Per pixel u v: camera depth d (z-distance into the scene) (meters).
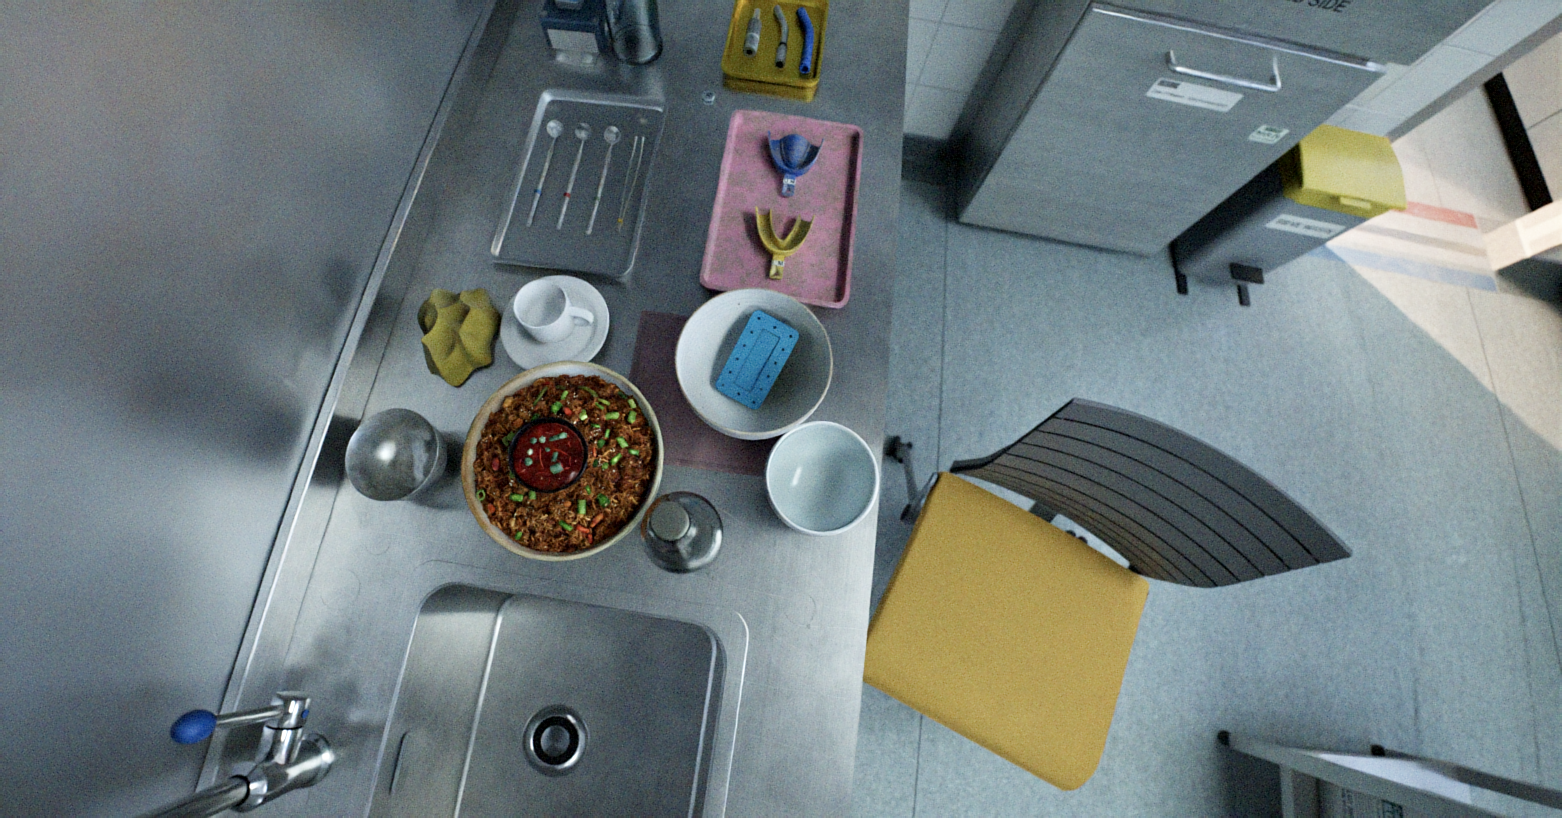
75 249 0.337
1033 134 1.349
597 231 0.706
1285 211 1.412
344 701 0.543
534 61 0.789
